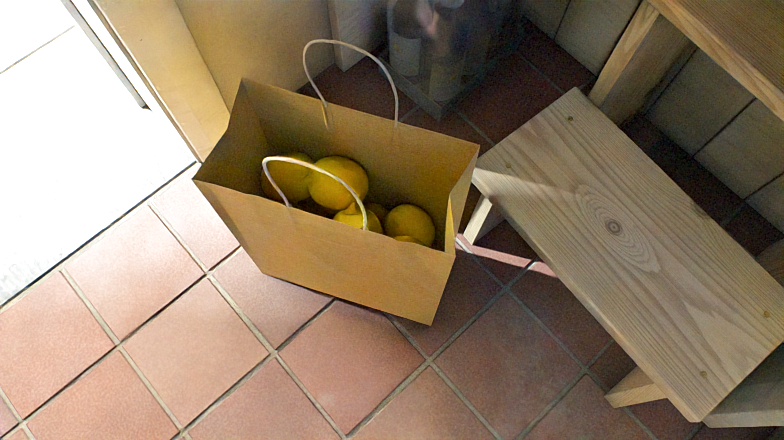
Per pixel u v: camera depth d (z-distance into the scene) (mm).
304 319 863
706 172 949
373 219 680
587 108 721
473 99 992
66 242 900
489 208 773
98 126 967
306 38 905
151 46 668
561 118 716
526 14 1038
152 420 814
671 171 949
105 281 880
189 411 818
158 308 867
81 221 911
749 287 647
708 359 620
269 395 827
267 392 828
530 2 1009
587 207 677
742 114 822
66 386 831
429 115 980
